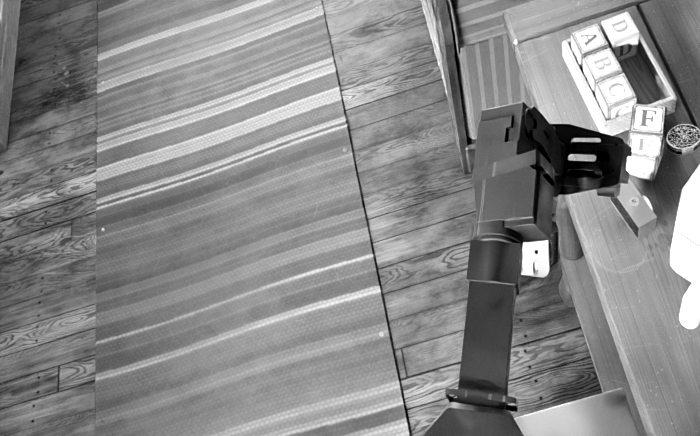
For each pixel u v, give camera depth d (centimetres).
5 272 228.9
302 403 188.6
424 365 186.8
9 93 262.6
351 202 212.8
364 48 238.8
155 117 244.0
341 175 217.7
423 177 212.0
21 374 211.0
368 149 220.5
